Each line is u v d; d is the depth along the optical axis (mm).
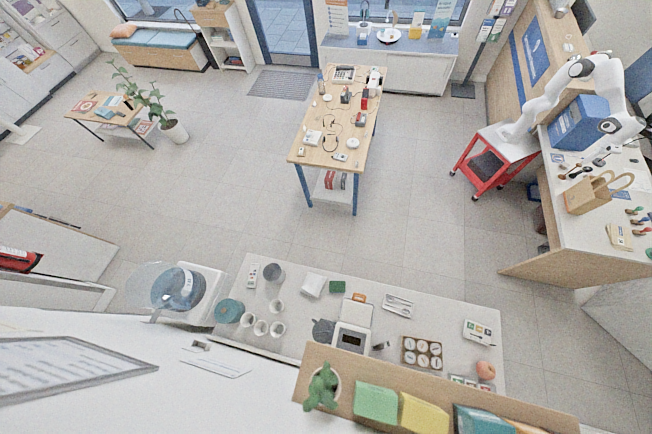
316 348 713
